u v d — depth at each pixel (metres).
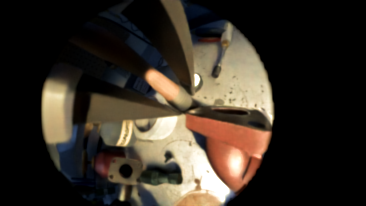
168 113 0.057
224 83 0.097
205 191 0.064
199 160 0.093
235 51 0.082
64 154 0.150
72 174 0.162
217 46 0.115
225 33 0.078
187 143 0.117
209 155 0.057
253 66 0.057
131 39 0.341
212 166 0.053
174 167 0.116
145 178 0.112
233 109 0.060
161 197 0.102
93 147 0.240
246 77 0.068
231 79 0.088
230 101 0.085
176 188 0.095
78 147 0.197
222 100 0.095
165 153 0.140
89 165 0.229
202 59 0.141
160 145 0.156
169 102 0.078
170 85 0.061
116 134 0.176
